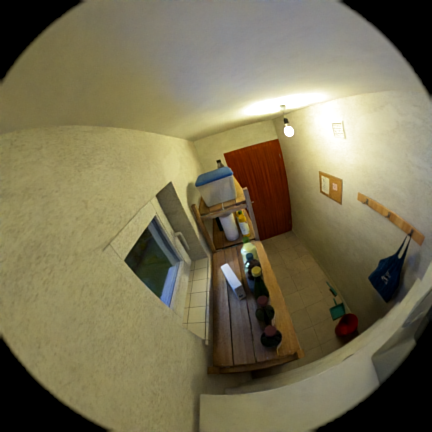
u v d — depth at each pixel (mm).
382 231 596
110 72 122
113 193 324
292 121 1551
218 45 148
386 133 345
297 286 1819
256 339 441
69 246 164
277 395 122
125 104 263
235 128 2200
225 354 412
